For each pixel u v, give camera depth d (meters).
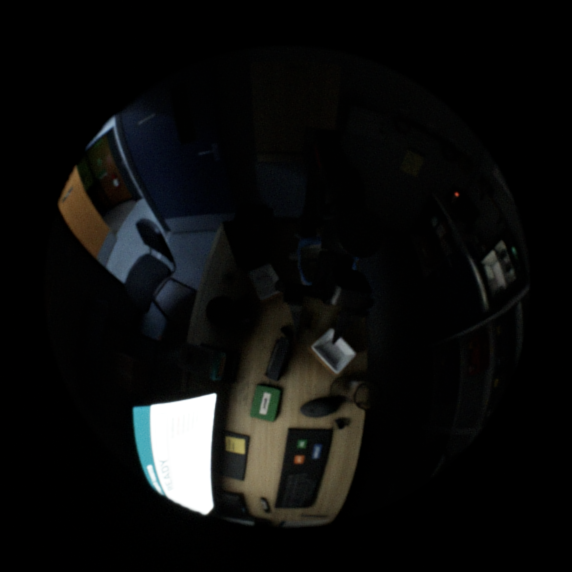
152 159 1.005
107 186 2.003
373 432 1.055
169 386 1.218
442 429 0.689
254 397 0.461
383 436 1.020
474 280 0.843
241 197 1.718
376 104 0.674
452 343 1.251
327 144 0.286
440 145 0.756
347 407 0.459
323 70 0.448
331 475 0.332
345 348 0.511
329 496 0.269
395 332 1.464
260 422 0.440
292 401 0.474
